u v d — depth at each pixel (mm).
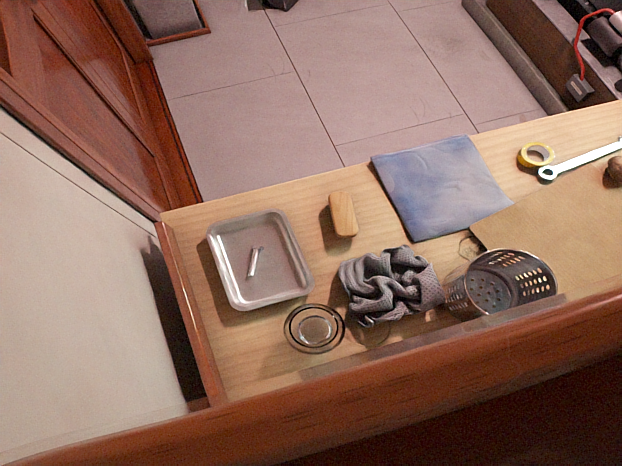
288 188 787
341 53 2028
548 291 608
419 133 1862
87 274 507
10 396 299
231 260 734
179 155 1836
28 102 502
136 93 1769
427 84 1957
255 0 2163
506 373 64
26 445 98
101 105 1216
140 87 1924
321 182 791
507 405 97
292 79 1975
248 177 1793
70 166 586
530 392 98
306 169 1804
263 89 1956
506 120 1882
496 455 93
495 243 736
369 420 62
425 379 64
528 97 1927
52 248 451
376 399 63
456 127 1871
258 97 1940
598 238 740
